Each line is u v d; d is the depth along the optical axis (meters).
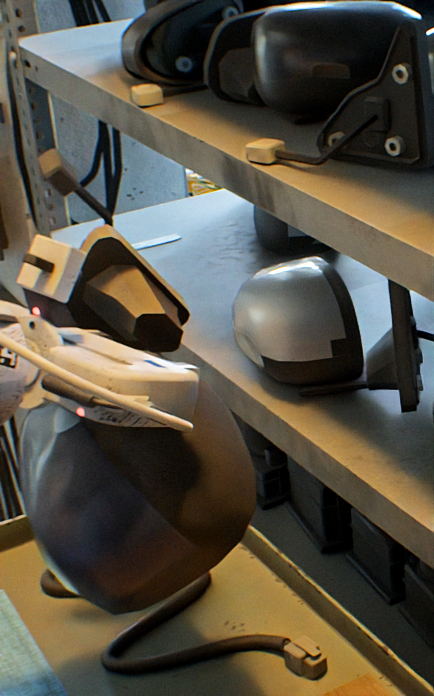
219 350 1.474
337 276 1.350
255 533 1.296
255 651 1.186
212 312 1.561
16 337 0.859
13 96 1.950
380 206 1.127
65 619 1.234
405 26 1.140
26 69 1.649
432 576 1.387
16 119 1.963
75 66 1.552
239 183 1.261
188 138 1.324
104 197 2.119
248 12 1.389
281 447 1.357
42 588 1.277
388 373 1.323
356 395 1.374
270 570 1.291
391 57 1.156
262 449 1.638
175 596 1.260
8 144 2.024
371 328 1.512
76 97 1.539
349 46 1.292
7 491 2.372
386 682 1.144
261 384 1.401
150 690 1.144
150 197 2.161
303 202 1.170
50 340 0.904
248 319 1.357
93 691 1.145
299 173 1.207
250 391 1.388
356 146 1.213
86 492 0.931
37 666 1.175
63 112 2.031
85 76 1.514
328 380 1.351
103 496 0.928
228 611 1.237
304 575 1.232
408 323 1.304
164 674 1.162
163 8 1.434
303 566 1.529
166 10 1.425
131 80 1.496
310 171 1.211
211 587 1.271
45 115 1.732
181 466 0.938
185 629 1.216
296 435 1.320
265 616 1.229
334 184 1.178
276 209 1.215
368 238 1.097
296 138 1.297
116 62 1.564
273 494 1.636
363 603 1.465
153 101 1.401
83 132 2.060
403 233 1.071
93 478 0.931
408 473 1.238
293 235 1.684
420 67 1.146
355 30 1.295
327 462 1.280
